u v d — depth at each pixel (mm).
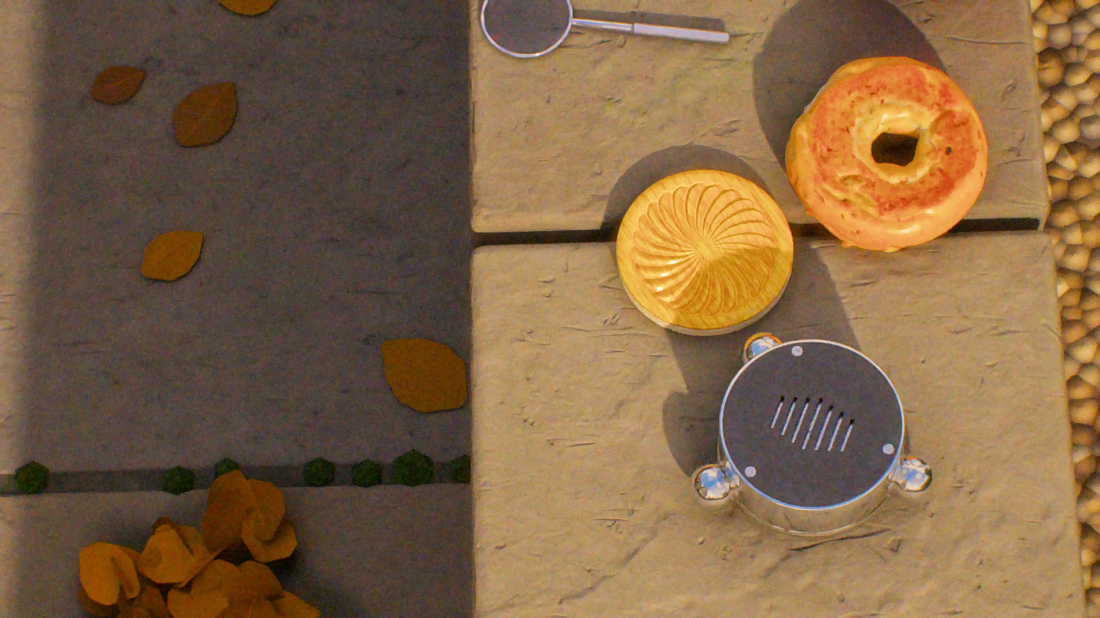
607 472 1249
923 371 1263
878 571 1229
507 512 1243
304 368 1876
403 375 1871
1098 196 1800
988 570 1228
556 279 1284
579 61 1326
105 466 1854
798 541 1235
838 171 1271
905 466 1219
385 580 1819
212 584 1781
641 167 1305
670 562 1233
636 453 1252
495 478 1250
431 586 1816
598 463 1251
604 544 1237
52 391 1874
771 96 1317
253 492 1828
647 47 1328
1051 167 1808
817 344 1227
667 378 1265
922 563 1230
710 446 1253
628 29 1328
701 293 1271
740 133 1310
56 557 1830
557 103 1319
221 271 1904
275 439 1858
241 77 1958
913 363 1265
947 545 1233
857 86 1286
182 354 1882
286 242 1910
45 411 1869
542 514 1243
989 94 1315
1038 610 1221
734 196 1289
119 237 1915
